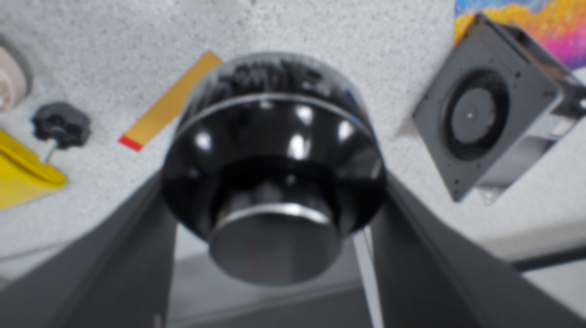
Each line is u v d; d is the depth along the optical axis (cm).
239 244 6.6
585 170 49.8
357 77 34.9
